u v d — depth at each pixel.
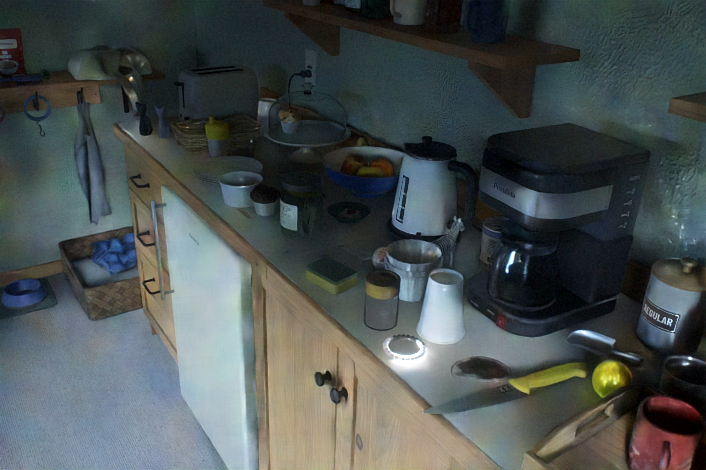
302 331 1.418
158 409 2.304
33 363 2.511
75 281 3.069
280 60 2.440
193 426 2.234
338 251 1.487
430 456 1.094
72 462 2.068
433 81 1.746
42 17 2.708
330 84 2.182
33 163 2.904
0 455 2.084
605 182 1.107
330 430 1.385
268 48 2.501
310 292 1.319
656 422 0.918
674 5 1.162
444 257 1.480
